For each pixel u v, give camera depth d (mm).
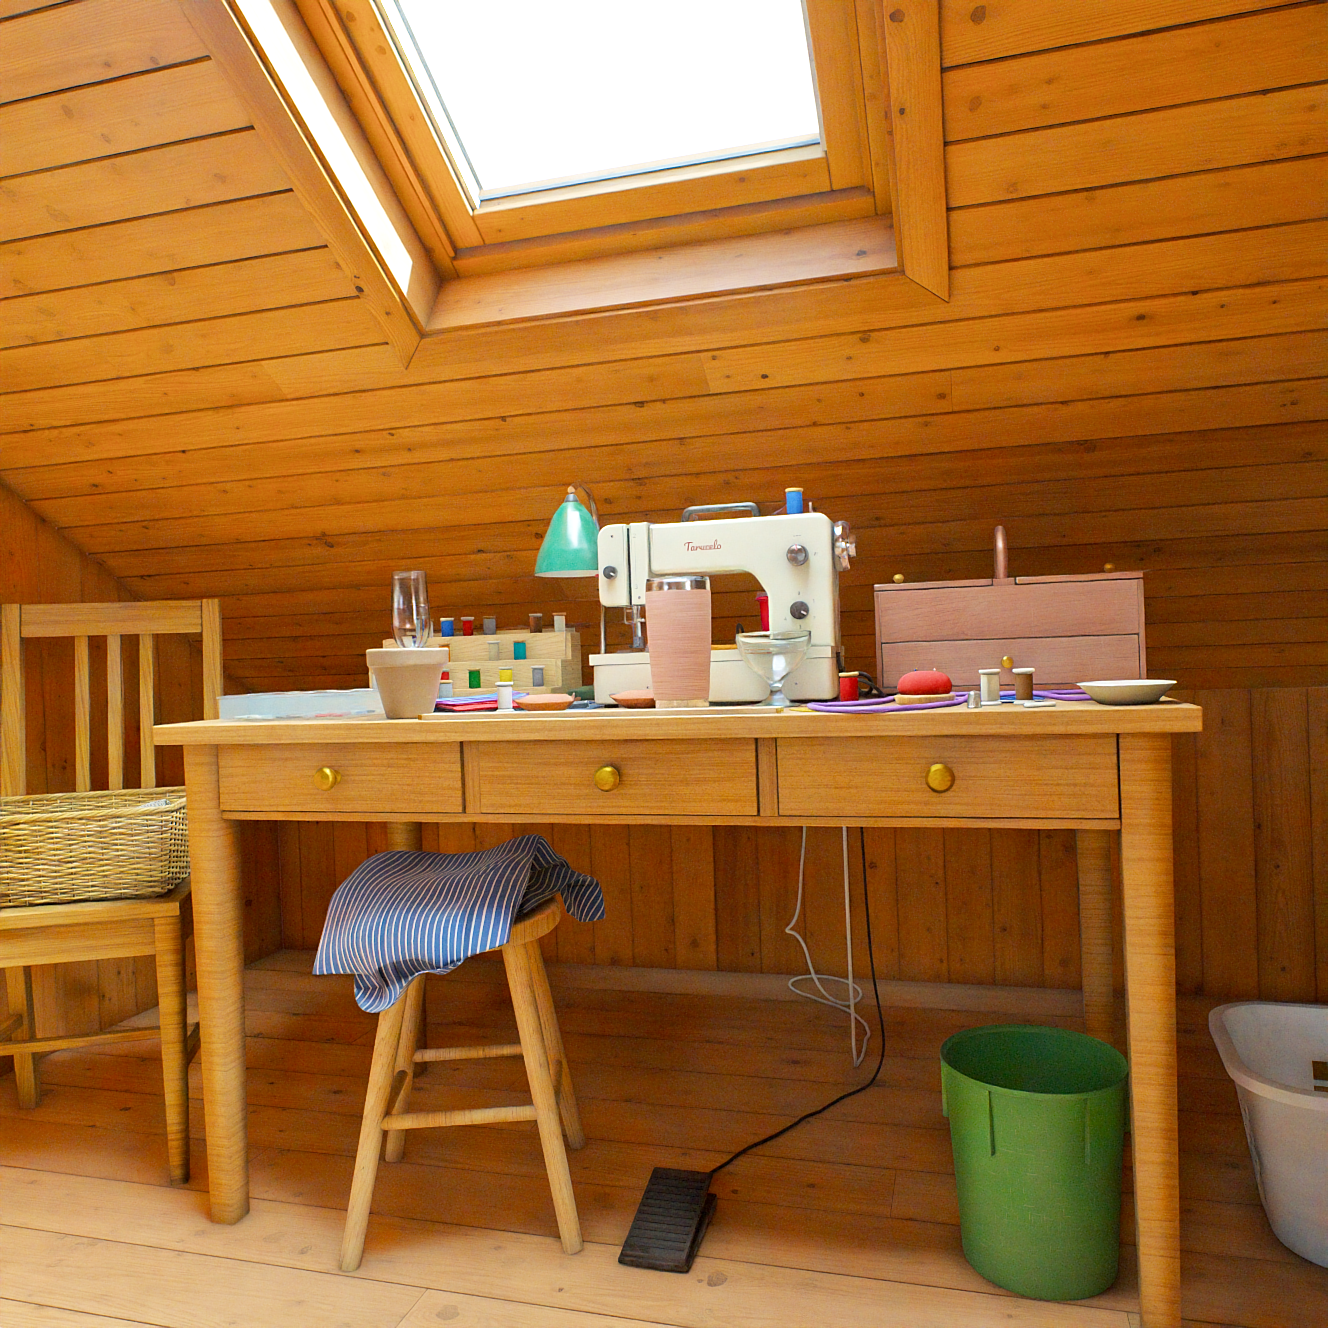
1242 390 1590
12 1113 1959
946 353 1594
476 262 1698
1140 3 1143
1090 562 1991
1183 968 2360
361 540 2212
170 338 1759
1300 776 2286
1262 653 2188
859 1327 1256
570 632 1962
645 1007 2416
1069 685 1504
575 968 2731
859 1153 1685
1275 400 1599
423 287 1674
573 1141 1733
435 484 2018
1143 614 1475
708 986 2546
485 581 2293
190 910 1770
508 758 1394
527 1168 1676
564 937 2776
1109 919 1693
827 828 2575
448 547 2197
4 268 1667
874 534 1994
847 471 1849
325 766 1473
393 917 1455
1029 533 1939
